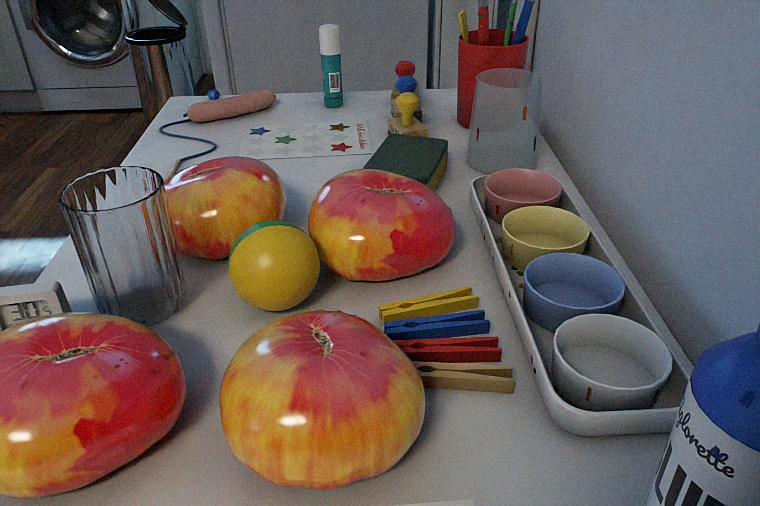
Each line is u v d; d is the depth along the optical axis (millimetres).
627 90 542
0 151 2517
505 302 461
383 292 474
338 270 467
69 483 312
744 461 218
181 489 331
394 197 471
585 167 652
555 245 512
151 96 2205
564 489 327
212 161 529
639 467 338
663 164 482
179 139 734
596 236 495
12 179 2298
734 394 219
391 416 307
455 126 751
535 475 335
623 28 546
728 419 218
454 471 338
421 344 412
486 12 660
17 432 297
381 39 1826
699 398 231
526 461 342
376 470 313
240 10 1769
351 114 792
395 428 308
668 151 473
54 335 338
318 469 298
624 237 559
